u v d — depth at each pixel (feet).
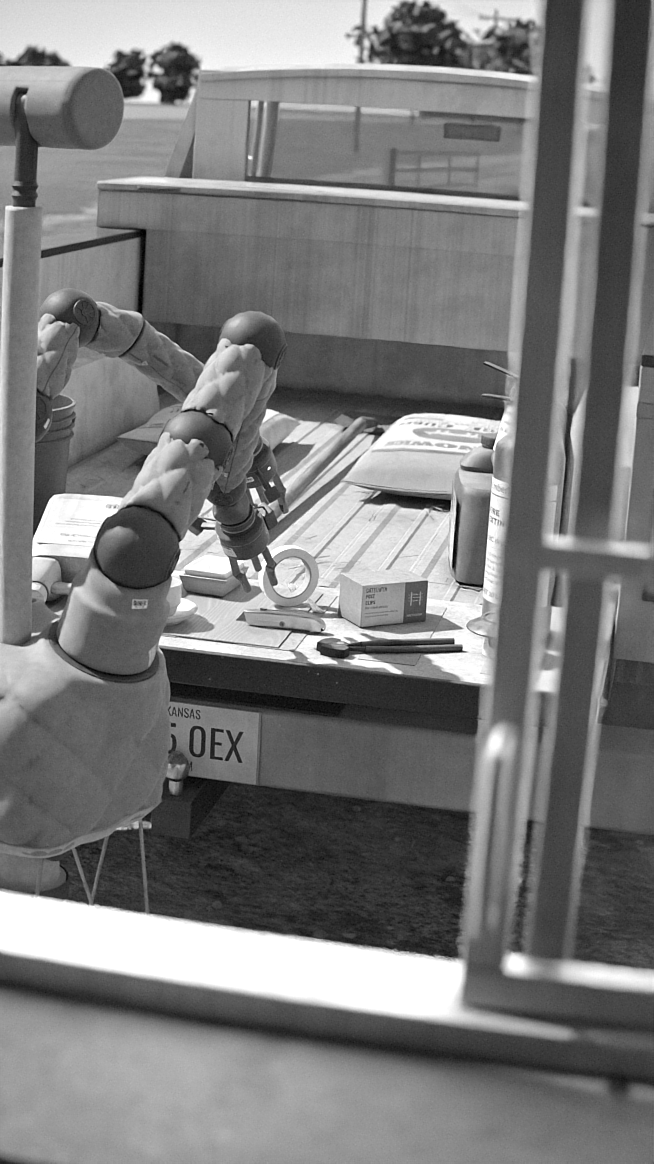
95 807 8.290
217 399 8.388
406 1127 2.890
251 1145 2.809
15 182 7.828
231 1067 3.046
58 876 8.874
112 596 8.066
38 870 8.273
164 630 10.408
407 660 10.168
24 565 8.300
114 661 8.170
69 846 8.296
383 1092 2.997
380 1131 2.874
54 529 10.969
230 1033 3.163
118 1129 2.824
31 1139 2.771
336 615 10.973
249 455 9.334
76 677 8.121
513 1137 2.875
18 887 8.735
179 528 8.139
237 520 9.685
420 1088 3.016
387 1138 2.854
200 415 8.341
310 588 11.069
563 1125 2.917
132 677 8.258
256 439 9.280
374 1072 3.061
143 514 8.053
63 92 7.567
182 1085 2.976
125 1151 2.762
